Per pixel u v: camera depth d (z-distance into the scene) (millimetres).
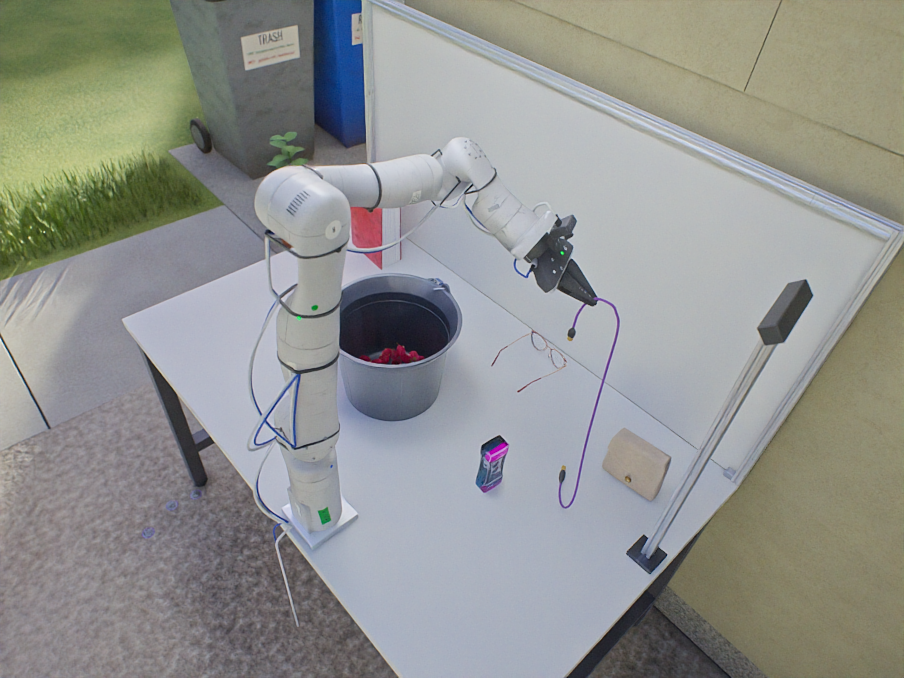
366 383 1393
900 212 1008
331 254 817
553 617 1187
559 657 1137
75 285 2899
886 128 972
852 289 1065
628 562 1276
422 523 1309
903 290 1056
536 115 1405
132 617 1874
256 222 3348
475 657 1127
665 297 1364
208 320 1697
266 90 3356
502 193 1022
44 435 2310
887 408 1159
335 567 1230
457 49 1494
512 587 1223
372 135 1899
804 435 1315
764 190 1101
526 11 1393
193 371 1565
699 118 1194
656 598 1816
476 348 1685
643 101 1267
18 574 1944
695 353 1371
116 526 2076
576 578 1245
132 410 2415
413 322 1586
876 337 1117
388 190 901
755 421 1333
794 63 1031
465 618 1175
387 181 897
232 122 3400
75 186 3361
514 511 1342
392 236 1853
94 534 2051
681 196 1227
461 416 1517
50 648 1800
